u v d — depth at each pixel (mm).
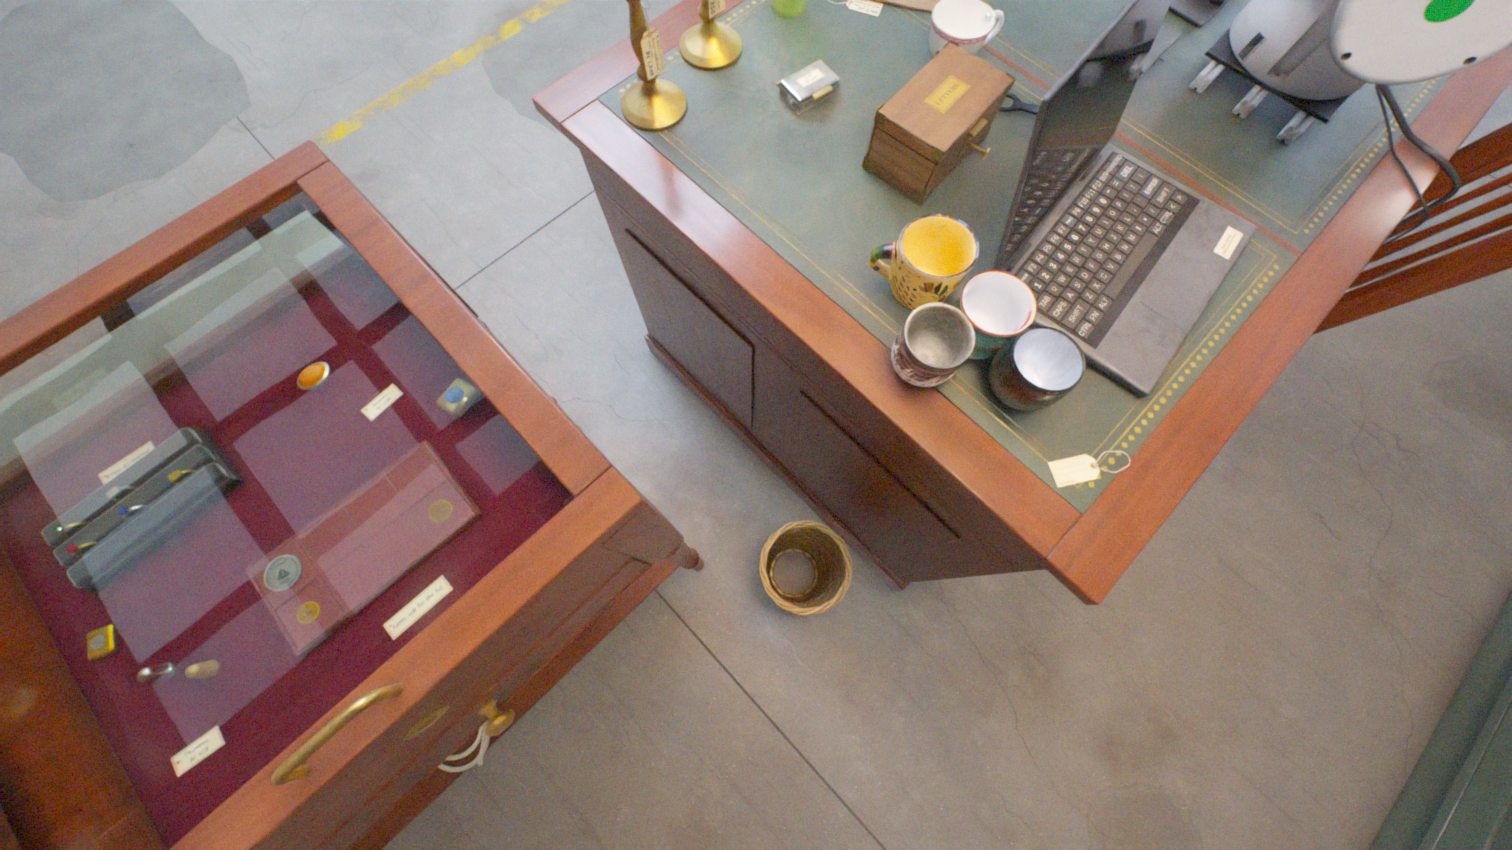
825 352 611
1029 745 1173
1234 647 1239
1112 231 645
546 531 420
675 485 1347
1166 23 782
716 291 795
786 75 744
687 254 778
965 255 584
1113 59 501
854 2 789
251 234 546
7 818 364
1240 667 1226
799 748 1167
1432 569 1298
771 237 660
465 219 1594
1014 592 1273
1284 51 678
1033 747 1171
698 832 1117
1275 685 1214
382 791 506
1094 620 1255
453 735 568
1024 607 1263
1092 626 1251
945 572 913
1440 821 1039
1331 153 709
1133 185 667
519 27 1844
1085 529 550
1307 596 1276
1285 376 1456
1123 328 606
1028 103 732
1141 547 545
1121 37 483
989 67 635
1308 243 664
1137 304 616
